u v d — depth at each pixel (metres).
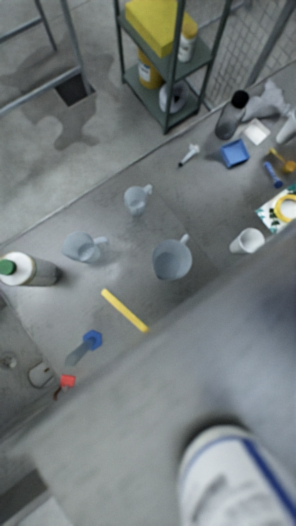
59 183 1.692
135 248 0.730
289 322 0.168
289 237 0.165
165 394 0.157
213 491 0.108
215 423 0.155
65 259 0.716
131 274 0.717
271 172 0.773
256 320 0.167
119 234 0.735
